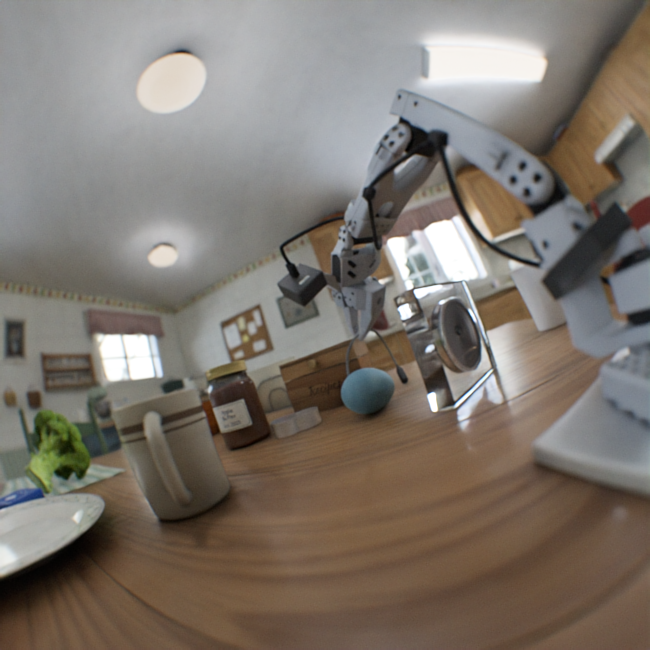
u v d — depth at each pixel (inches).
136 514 5.21
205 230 78.75
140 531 4.09
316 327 106.89
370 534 3.35
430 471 4.74
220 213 73.74
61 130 15.43
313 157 64.37
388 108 51.05
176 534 4.15
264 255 114.92
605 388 2.72
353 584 2.24
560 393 4.84
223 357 117.35
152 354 106.37
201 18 12.71
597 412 2.64
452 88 43.92
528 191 3.49
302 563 2.95
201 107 34.86
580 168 55.15
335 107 47.70
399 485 4.67
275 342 110.97
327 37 26.35
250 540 3.86
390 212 9.38
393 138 6.04
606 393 2.69
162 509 4.83
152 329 103.29
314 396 17.01
